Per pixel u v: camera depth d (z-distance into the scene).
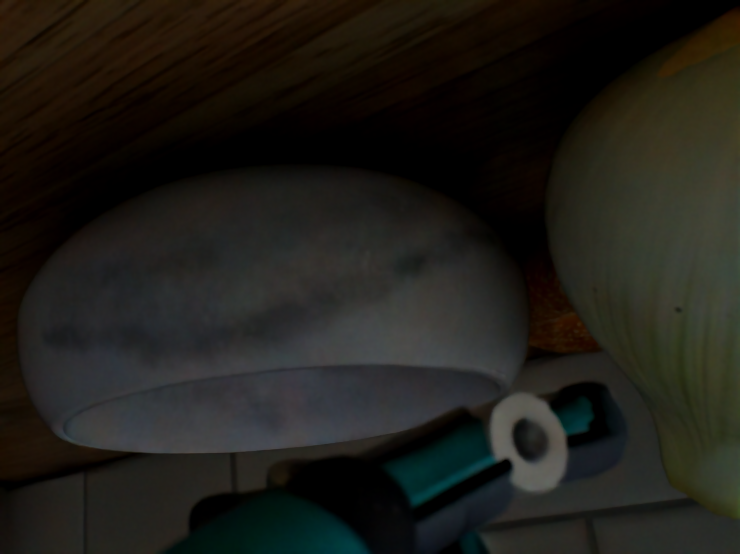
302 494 0.077
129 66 0.148
